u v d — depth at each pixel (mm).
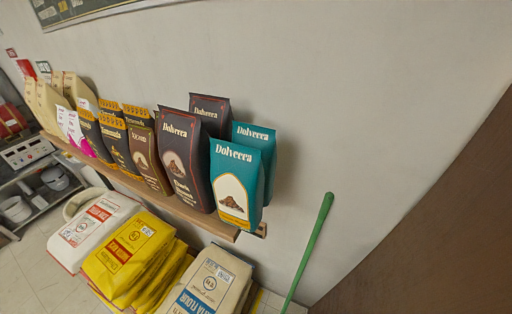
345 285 628
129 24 442
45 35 658
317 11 275
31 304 1035
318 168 458
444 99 266
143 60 497
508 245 159
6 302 1017
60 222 1637
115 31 477
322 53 309
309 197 533
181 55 434
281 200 597
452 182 276
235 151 280
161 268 902
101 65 598
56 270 1259
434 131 298
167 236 867
